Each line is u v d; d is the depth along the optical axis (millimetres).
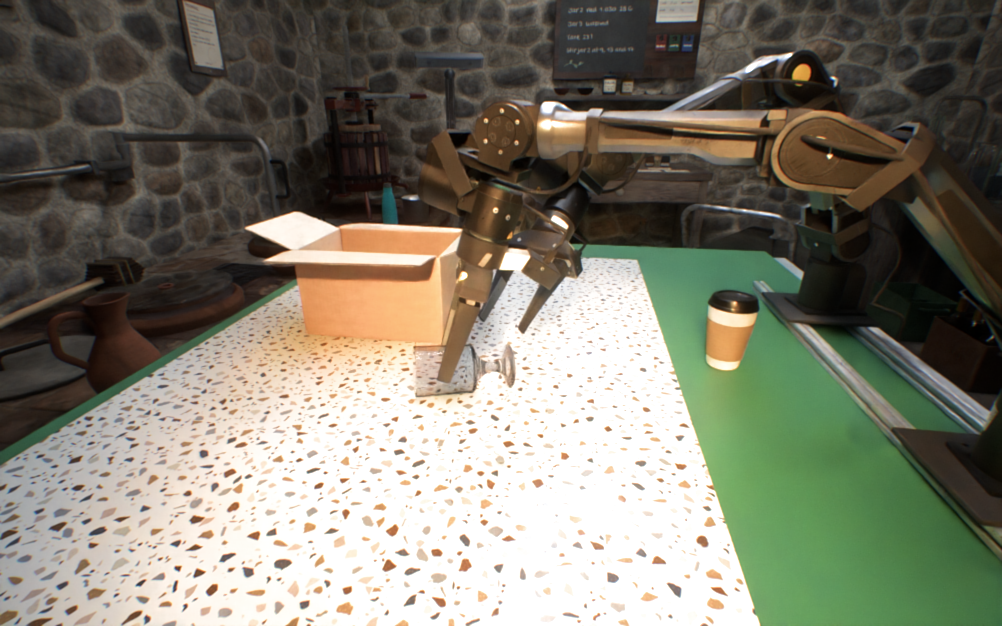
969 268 384
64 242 1671
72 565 412
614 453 544
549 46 3007
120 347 987
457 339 580
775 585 394
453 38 3077
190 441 567
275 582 397
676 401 640
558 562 414
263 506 473
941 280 2568
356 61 3205
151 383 687
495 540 435
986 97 2653
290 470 520
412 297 773
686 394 658
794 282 1079
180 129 2145
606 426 591
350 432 581
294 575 403
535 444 559
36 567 411
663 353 766
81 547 429
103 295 1002
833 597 384
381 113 3317
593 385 678
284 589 391
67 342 1292
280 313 923
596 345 793
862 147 379
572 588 391
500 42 3047
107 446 559
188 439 570
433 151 547
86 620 368
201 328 1432
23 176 1466
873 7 2701
